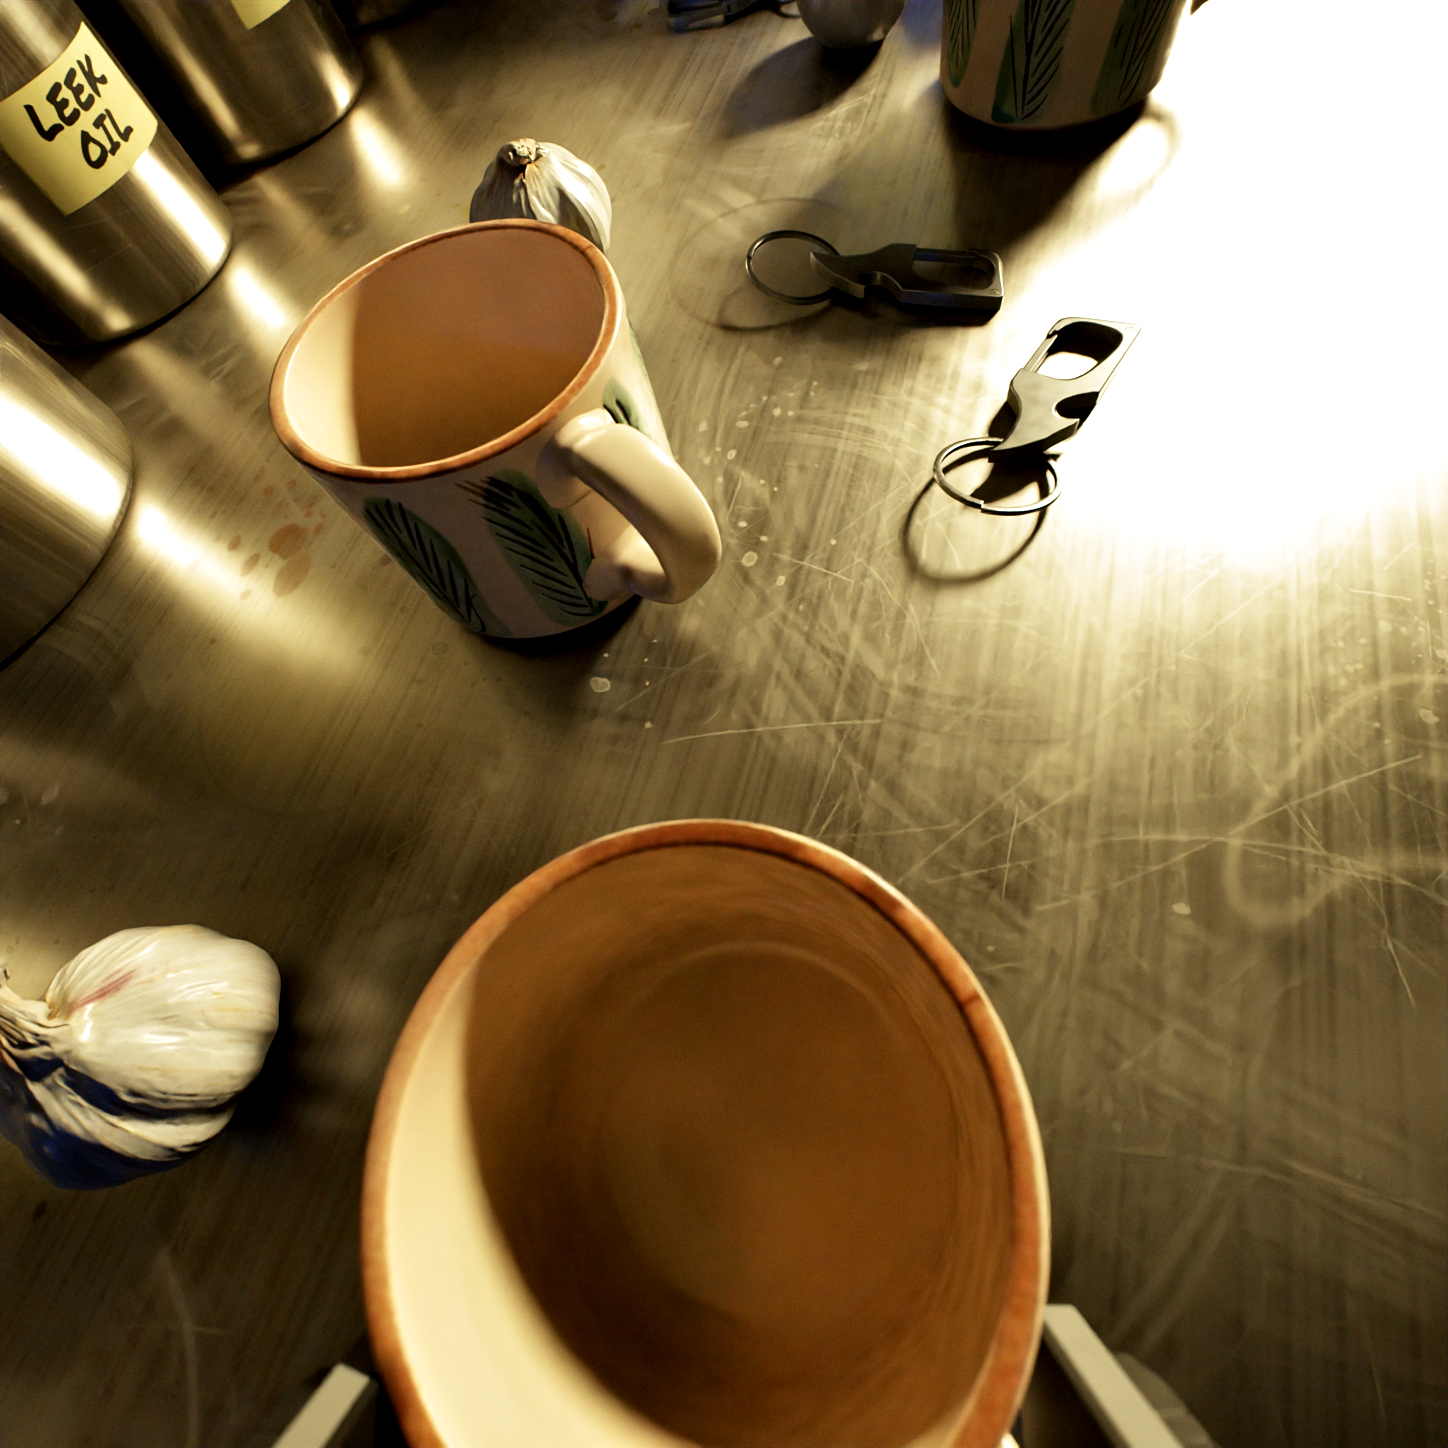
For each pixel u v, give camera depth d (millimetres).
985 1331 83
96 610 253
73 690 239
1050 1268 136
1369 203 237
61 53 265
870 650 197
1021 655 190
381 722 213
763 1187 142
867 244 269
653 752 195
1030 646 190
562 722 203
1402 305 217
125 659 241
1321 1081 142
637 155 319
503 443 152
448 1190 108
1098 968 156
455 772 202
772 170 298
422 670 219
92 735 229
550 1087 143
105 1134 141
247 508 263
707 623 210
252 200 358
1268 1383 125
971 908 165
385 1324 89
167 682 233
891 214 274
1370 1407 122
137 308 314
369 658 224
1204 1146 140
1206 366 220
